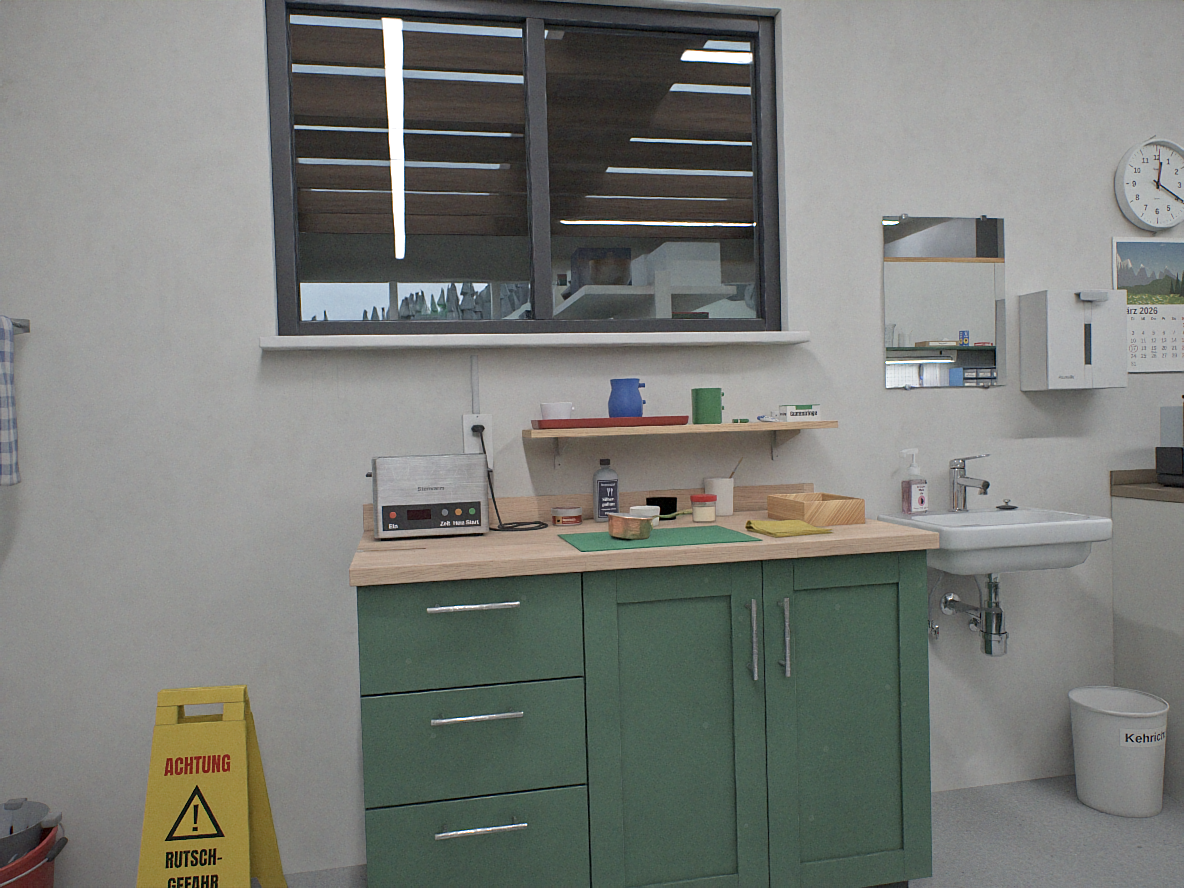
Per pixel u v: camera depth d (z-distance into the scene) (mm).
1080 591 2736
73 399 2145
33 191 2116
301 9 2301
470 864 1774
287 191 2277
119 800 2187
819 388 2543
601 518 2308
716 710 1882
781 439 2468
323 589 2275
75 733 2163
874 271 2569
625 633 1837
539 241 2413
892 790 1971
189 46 2179
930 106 2594
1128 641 2704
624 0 2416
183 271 2189
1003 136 2645
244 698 2010
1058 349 2560
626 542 1911
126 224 2160
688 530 2081
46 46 2115
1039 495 2699
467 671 1764
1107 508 2749
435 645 1749
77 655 2160
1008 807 2531
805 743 1925
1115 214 2731
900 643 1958
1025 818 2460
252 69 2210
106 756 2178
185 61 2178
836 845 1946
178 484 2198
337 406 2271
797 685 1918
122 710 2183
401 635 1735
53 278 2130
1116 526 2734
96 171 2143
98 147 2143
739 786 1888
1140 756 2427
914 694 1968
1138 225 2733
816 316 2536
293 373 2247
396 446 2304
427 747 1751
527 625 1786
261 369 2231
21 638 2134
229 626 2230
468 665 1764
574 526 2244
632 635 1840
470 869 1774
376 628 1725
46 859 1891
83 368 2148
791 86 2504
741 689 1884
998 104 2639
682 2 2437
